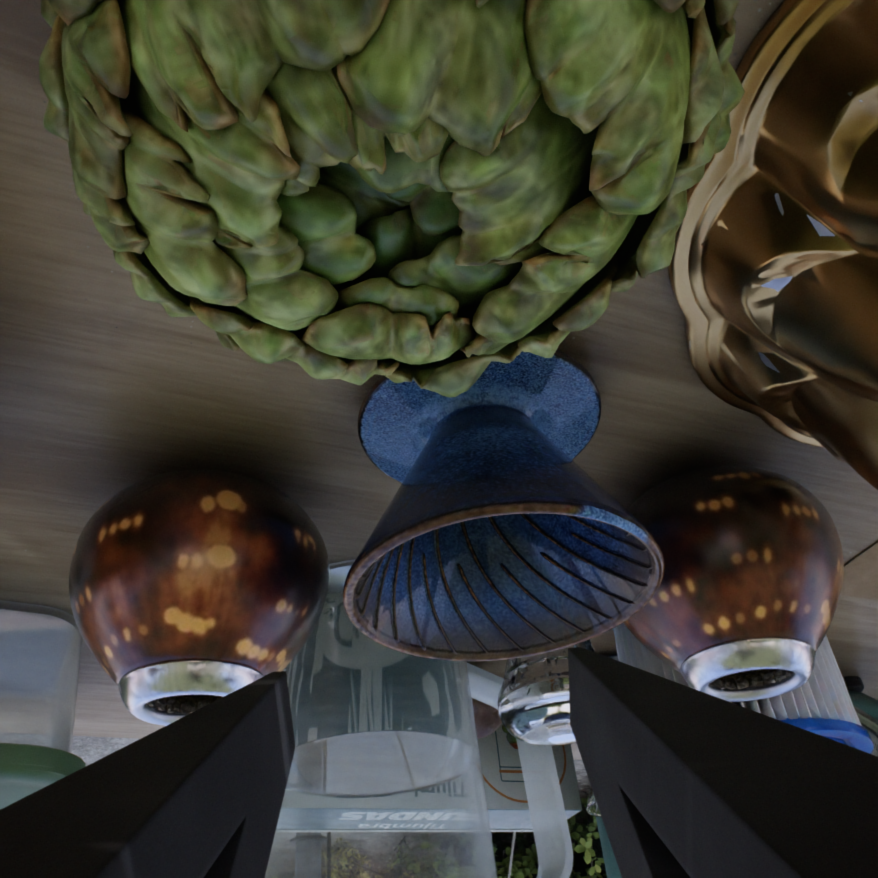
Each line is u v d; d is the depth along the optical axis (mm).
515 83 121
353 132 122
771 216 236
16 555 375
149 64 121
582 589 299
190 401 306
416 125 122
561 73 123
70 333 275
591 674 90
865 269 220
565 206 146
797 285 241
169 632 284
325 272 148
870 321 219
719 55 155
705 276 268
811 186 222
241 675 293
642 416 336
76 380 293
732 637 316
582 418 312
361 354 160
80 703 506
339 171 138
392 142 127
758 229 239
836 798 58
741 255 245
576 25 119
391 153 130
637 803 78
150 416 310
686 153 151
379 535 245
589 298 172
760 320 257
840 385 245
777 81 219
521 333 161
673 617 326
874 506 406
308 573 313
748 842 55
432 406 299
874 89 200
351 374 173
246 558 294
